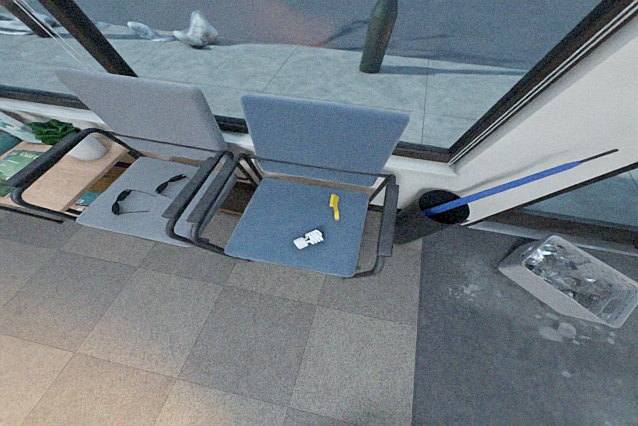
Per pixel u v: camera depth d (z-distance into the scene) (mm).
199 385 888
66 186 860
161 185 836
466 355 955
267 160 770
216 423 830
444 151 806
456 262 1170
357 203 837
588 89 447
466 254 1194
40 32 2380
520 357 954
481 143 699
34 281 1087
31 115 1021
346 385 895
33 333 973
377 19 1715
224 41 2451
